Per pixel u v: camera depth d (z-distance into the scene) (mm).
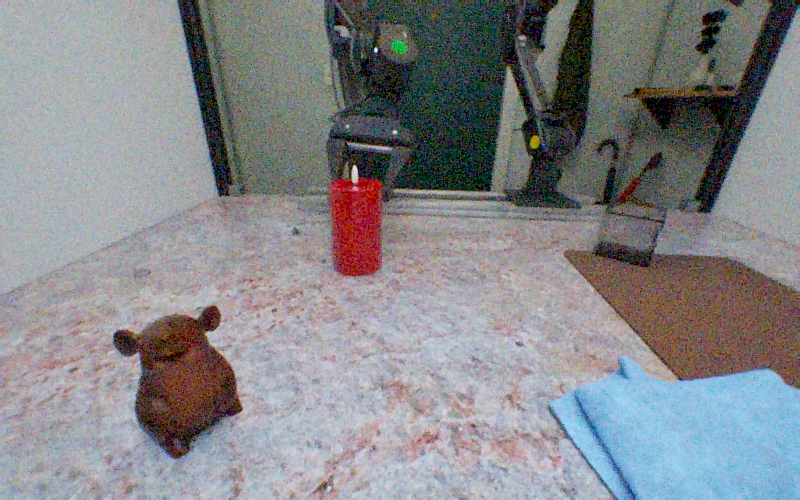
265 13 1919
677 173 1737
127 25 577
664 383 261
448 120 2115
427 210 743
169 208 694
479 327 377
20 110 428
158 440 233
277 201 825
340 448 243
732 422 249
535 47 748
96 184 534
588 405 253
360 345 345
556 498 215
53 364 312
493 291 450
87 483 217
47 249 467
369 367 317
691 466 202
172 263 507
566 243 612
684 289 458
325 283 461
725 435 229
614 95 2014
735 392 274
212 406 238
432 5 1870
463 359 329
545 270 510
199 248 559
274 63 2023
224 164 832
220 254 539
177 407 222
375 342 350
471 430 258
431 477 225
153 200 651
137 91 603
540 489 220
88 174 520
